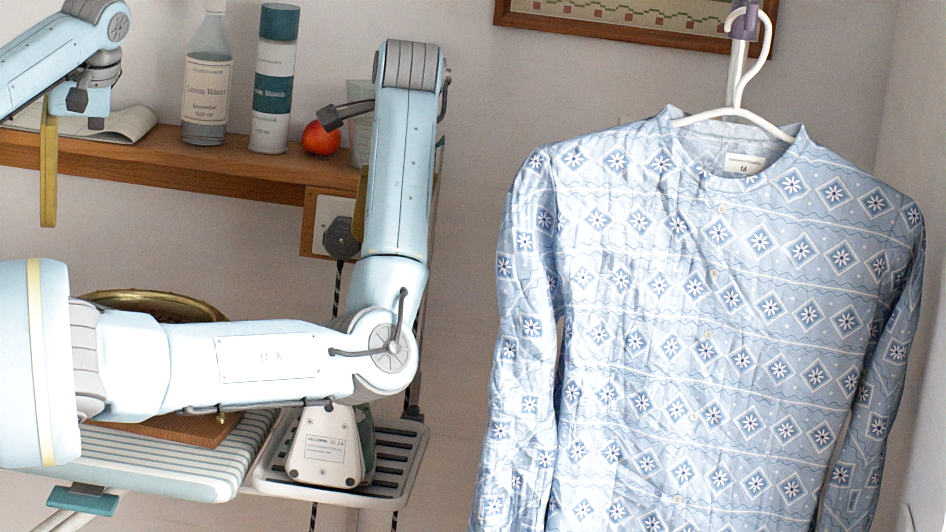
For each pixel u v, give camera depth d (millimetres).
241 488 2670
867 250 2219
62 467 2611
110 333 2084
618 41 2990
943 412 2088
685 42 2962
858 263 2222
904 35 2816
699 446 2284
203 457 2673
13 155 3107
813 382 2251
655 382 2276
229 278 3126
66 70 2608
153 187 3112
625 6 2972
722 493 2284
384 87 2476
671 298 2263
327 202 2899
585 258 2256
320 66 3046
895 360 2230
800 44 2961
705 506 2285
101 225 3133
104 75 2683
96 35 2638
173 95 3080
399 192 2404
